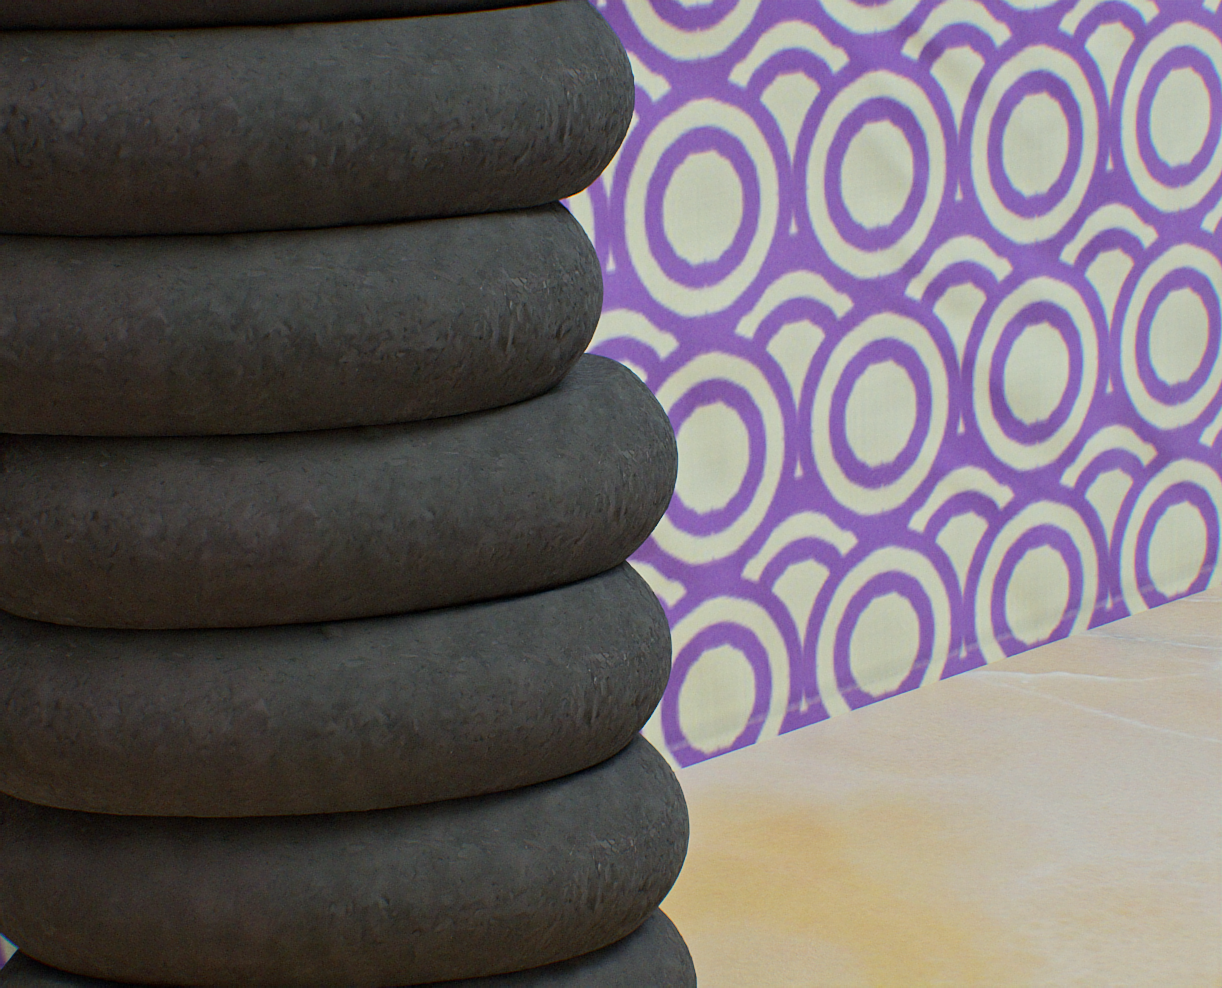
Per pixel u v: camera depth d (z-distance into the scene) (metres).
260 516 0.546
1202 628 0.881
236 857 0.566
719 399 0.776
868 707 0.826
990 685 0.840
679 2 0.748
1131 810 0.748
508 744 0.565
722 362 0.775
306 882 0.564
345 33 0.538
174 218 0.539
